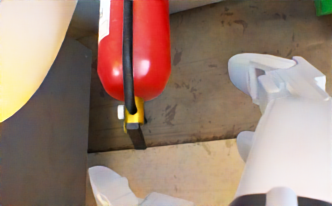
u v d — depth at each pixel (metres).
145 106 1.013
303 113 0.114
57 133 0.790
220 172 0.868
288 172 0.095
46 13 0.113
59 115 0.806
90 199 1.007
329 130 0.103
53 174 0.758
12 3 0.100
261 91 0.165
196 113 0.939
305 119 0.111
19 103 0.120
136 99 0.559
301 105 0.119
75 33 1.072
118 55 0.532
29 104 0.718
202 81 0.957
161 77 0.557
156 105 0.998
